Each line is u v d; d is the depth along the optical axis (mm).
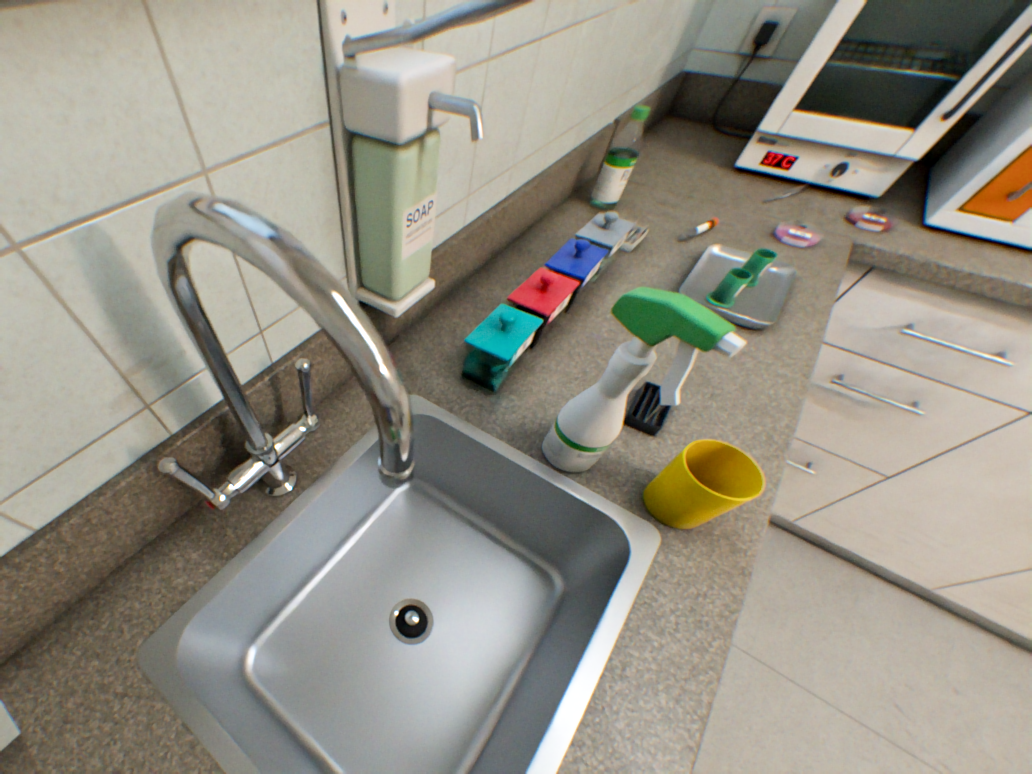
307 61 318
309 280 158
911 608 1269
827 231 824
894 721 1101
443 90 340
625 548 448
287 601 589
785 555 1372
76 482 357
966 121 930
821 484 1190
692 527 445
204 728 349
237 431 464
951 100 735
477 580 616
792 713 1114
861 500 1151
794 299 693
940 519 1061
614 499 474
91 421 338
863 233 816
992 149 749
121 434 367
